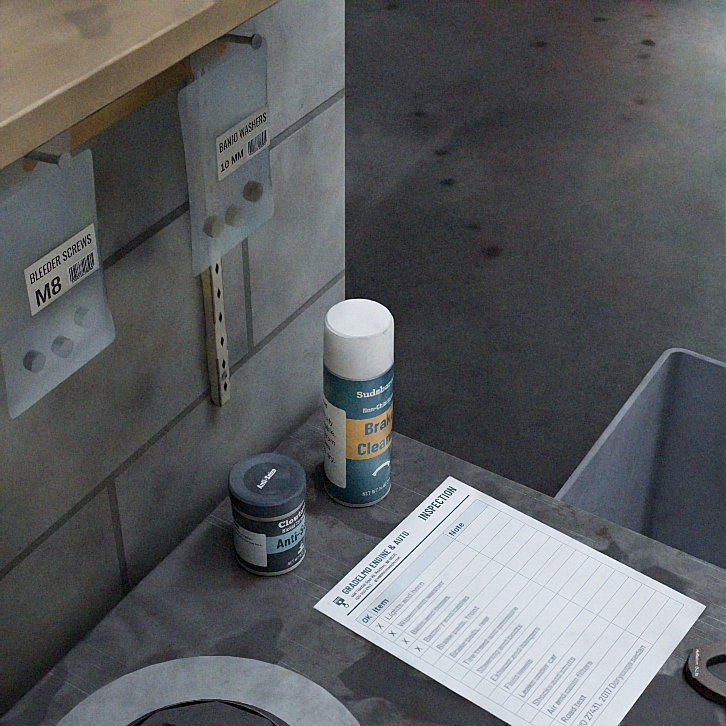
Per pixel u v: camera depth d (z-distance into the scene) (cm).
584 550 128.9
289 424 142.1
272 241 126.4
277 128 120.5
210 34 64.9
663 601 124.0
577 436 274.6
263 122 104.9
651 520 210.6
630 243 329.4
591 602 123.8
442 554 128.3
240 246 121.9
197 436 126.8
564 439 273.9
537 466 267.6
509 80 395.5
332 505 133.5
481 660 118.6
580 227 334.8
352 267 320.8
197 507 131.4
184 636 120.6
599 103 384.9
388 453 131.2
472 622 121.9
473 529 130.9
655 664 118.3
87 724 110.2
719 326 303.6
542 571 126.7
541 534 130.5
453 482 136.0
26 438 104.8
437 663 118.3
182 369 120.6
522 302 310.3
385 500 134.1
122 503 119.7
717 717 114.1
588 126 374.5
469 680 116.9
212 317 120.0
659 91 390.8
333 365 123.5
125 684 113.3
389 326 122.2
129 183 105.0
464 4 436.4
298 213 128.7
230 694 112.6
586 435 274.9
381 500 134.1
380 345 121.8
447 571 126.7
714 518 203.9
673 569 127.2
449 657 118.8
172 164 108.9
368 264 321.8
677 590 125.1
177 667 114.7
